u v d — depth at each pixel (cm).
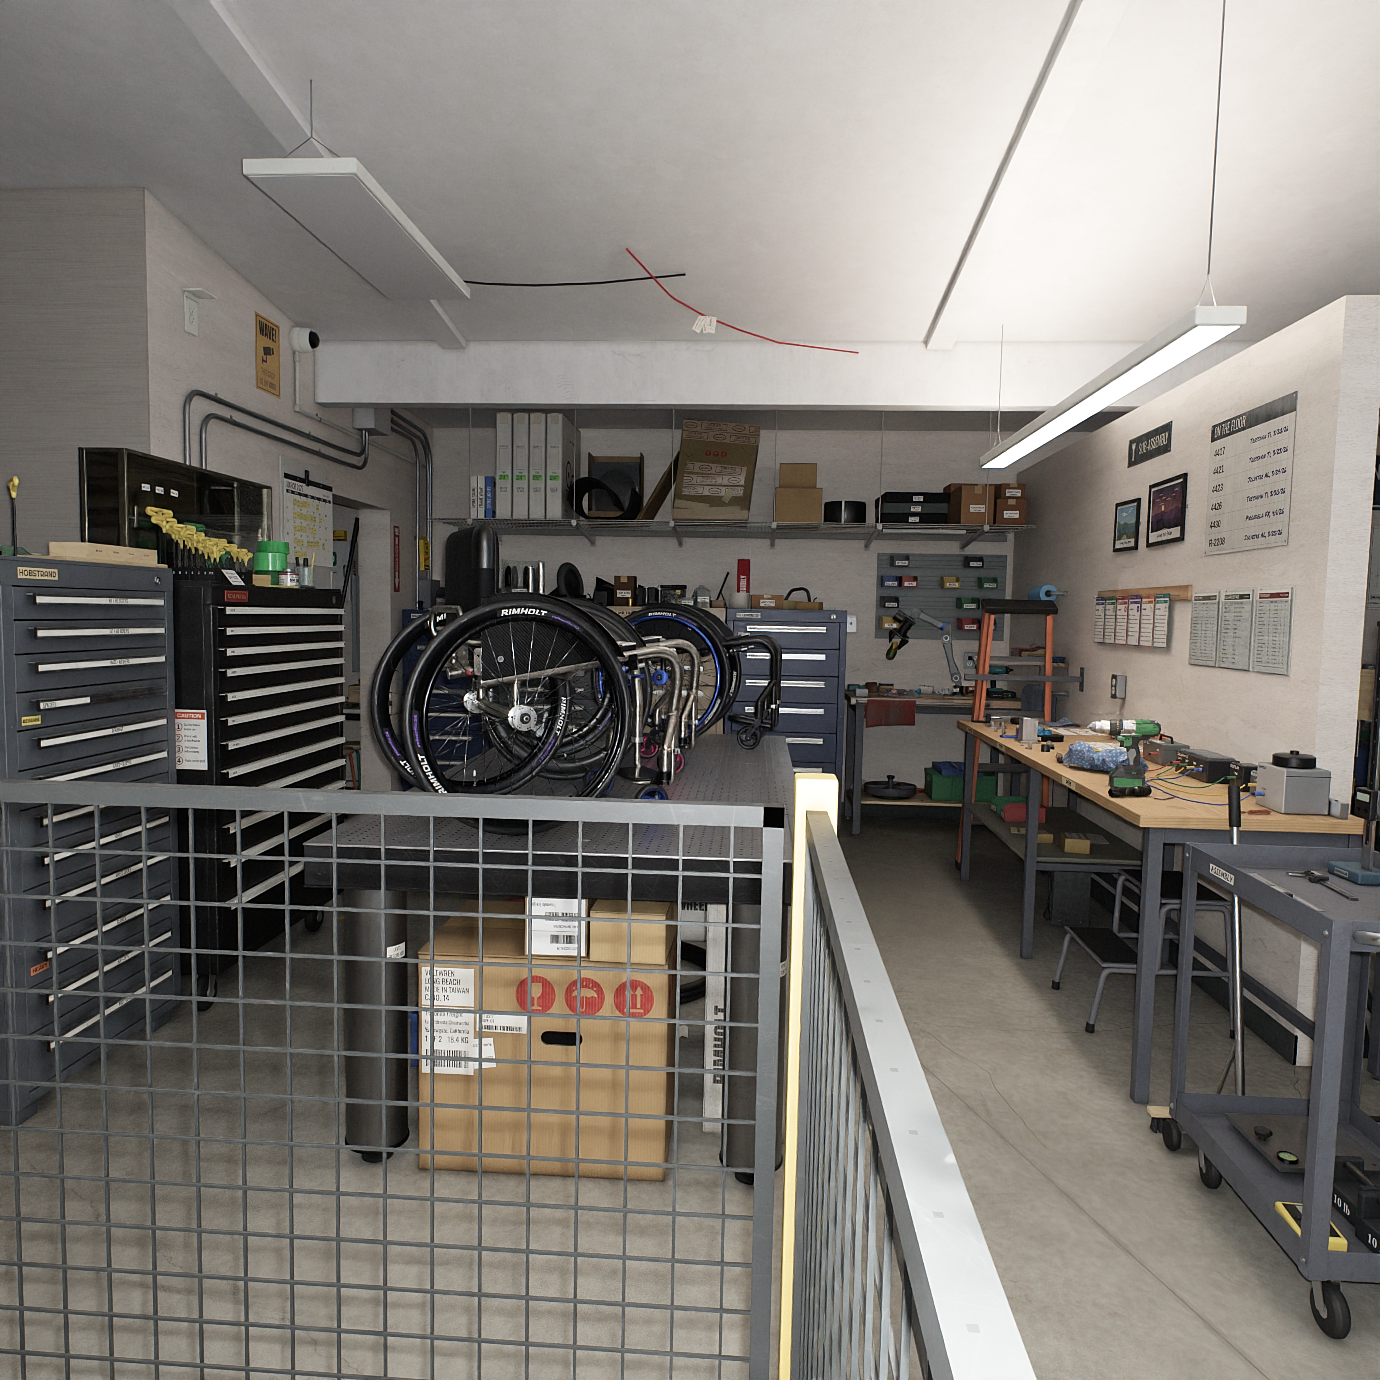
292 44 294.0
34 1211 232.9
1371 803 237.9
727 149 340.5
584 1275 214.1
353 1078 251.7
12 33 292.6
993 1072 313.8
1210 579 390.1
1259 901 218.7
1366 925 190.5
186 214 394.1
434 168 357.0
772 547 701.9
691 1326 199.4
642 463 692.0
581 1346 103.6
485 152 346.2
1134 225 382.7
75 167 362.7
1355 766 502.2
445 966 248.8
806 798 95.8
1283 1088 306.8
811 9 274.2
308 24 285.5
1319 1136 193.9
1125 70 295.4
